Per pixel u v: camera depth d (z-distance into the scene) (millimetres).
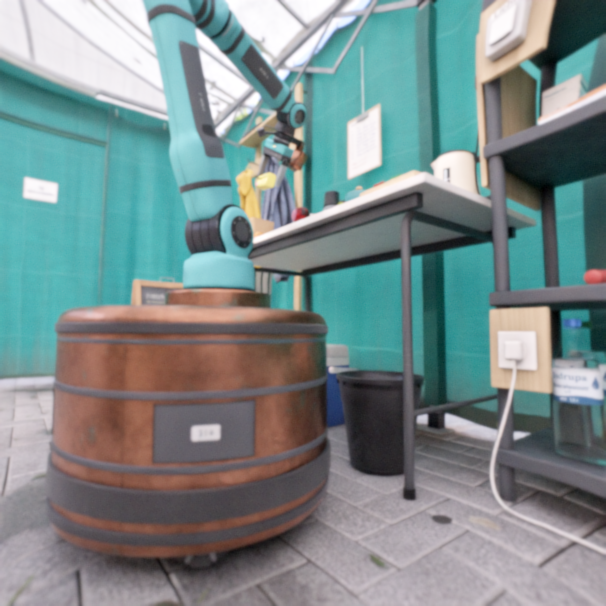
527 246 1387
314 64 2479
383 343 1898
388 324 1881
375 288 1944
